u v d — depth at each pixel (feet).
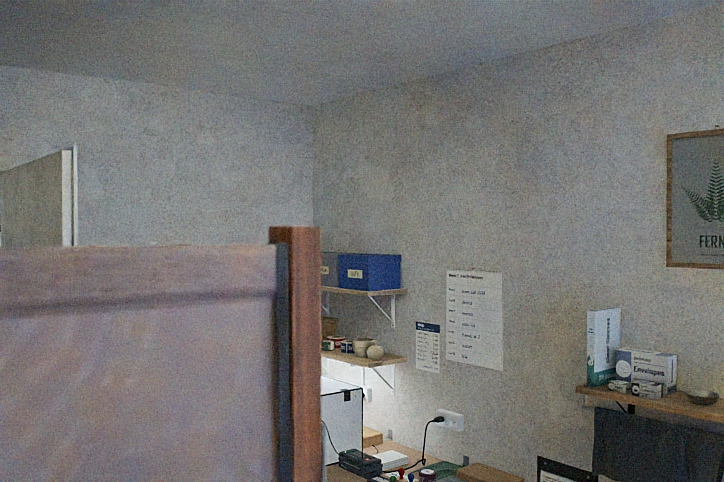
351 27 7.262
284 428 2.743
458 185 9.148
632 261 7.160
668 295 6.849
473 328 8.918
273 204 11.411
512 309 8.445
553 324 7.964
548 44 7.903
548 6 6.545
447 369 9.351
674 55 6.760
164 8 6.598
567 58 7.762
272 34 7.516
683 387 6.731
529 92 8.196
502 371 8.581
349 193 11.066
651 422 6.363
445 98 9.319
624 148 7.216
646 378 6.736
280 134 11.475
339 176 11.276
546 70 7.994
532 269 8.197
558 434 7.920
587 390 6.862
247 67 9.052
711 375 6.509
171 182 10.292
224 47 8.046
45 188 6.925
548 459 8.022
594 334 6.904
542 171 8.063
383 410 10.448
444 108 9.337
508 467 8.516
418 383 9.817
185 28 7.269
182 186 10.403
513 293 8.430
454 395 9.250
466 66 9.002
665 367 6.585
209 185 10.682
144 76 9.543
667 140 6.773
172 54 8.351
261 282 2.692
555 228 7.928
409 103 9.898
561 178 7.853
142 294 2.406
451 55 8.433
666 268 6.863
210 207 10.699
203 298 2.567
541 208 8.081
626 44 7.175
